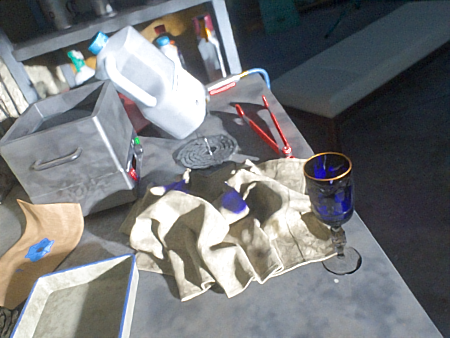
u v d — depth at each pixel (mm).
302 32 4161
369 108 2460
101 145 616
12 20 1168
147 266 547
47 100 750
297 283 458
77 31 1017
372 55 1955
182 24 1440
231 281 472
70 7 1216
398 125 2215
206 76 1473
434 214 1608
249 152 733
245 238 527
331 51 2164
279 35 4306
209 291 484
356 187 1875
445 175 1779
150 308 488
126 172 656
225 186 567
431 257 1444
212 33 1276
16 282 599
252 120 841
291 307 434
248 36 4624
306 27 4269
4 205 828
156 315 476
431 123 2144
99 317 496
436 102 2305
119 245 608
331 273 457
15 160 611
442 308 1274
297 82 1953
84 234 659
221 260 478
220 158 732
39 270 609
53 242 661
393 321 389
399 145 2058
